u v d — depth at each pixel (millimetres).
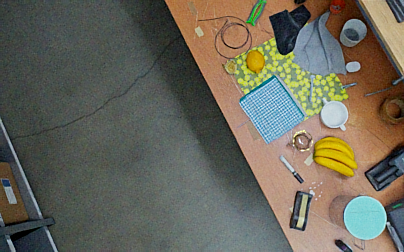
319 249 1595
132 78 2605
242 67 1704
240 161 2523
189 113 2570
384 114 1627
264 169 1643
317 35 1714
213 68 1707
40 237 2318
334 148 1590
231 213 2475
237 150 2534
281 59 1709
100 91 2592
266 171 1641
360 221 1350
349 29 1727
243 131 1666
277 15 1728
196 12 1744
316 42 1714
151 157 2527
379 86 1695
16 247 2309
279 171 1641
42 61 2622
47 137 2546
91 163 2521
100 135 2548
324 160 1563
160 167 2518
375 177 1573
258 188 2498
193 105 2578
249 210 2478
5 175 2292
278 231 2458
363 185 1633
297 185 1633
